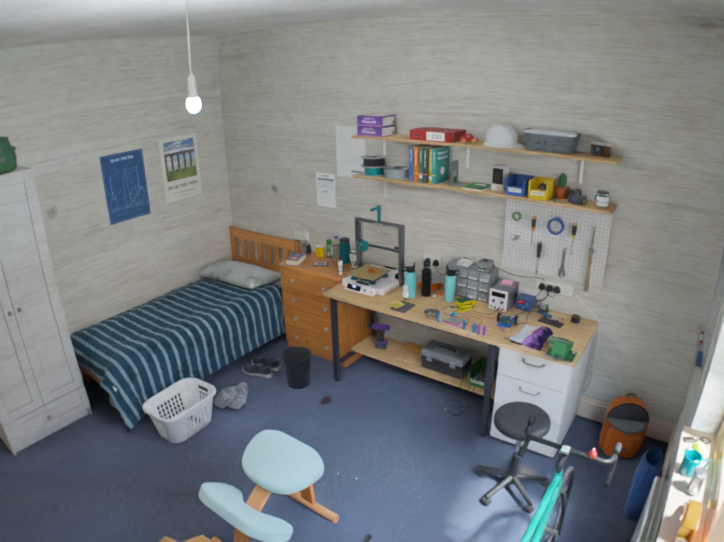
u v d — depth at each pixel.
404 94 3.720
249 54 4.465
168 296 4.580
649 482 2.614
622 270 3.207
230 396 3.931
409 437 3.575
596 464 3.209
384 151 3.952
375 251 4.368
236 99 4.743
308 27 4.002
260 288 4.675
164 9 2.552
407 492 3.086
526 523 2.801
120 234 4.310
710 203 2.743
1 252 2.979
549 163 3.271
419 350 4.250
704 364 2.264
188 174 4.766
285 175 4.689
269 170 4.789
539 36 3.018
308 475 2.545
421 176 3.639
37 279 3.237
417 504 2.990
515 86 3.226
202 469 3.277
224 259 5.373
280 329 4.716
